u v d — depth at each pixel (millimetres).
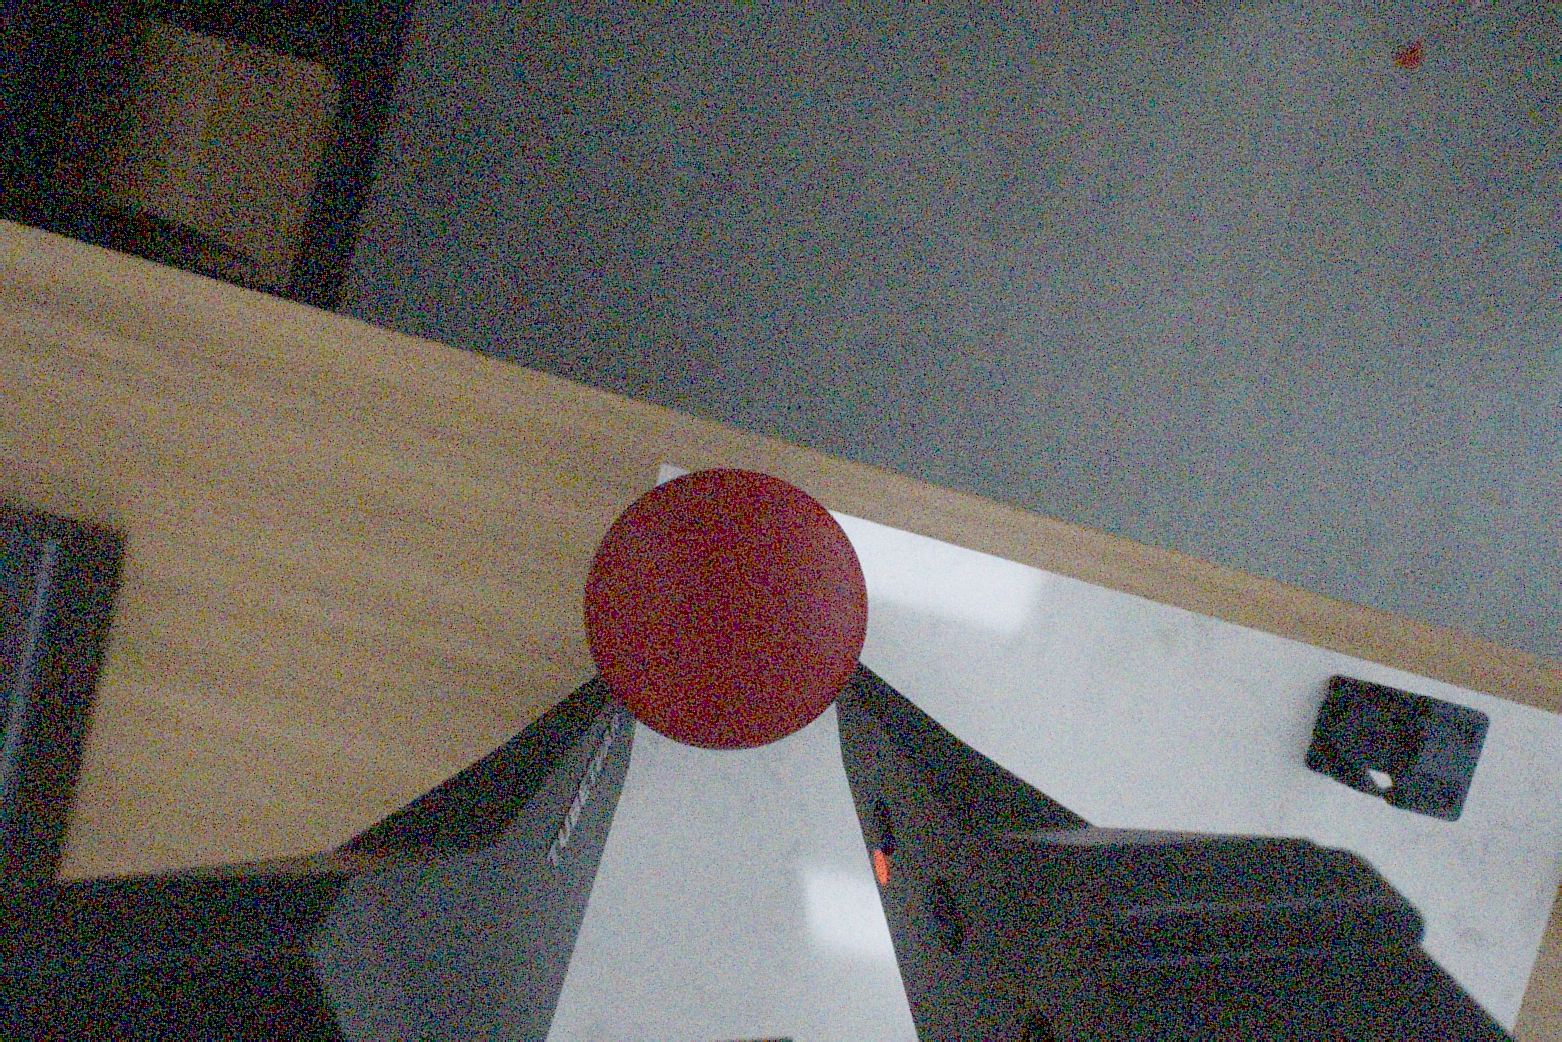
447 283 1128
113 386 232
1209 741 245
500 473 237
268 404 233
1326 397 1175
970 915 70
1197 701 244
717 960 243
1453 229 1170
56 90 908
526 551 238
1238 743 245
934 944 80
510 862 70
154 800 238
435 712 239
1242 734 245
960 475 1163
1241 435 1174
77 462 232
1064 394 1163
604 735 98
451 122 1118
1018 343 1157
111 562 227
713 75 1126
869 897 244
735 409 1149
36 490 232
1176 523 1177
